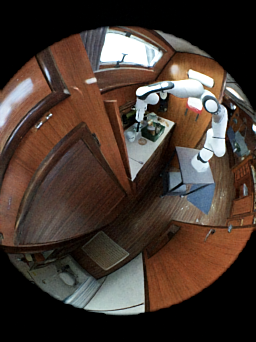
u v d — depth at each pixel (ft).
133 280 1.009
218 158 4.239
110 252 3.164
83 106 0.378
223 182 3.262
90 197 0.976
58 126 0.338
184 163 2.098
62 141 0.377
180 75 0.913
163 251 1.729
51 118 0.275
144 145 2.383
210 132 1.085
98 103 0.436
